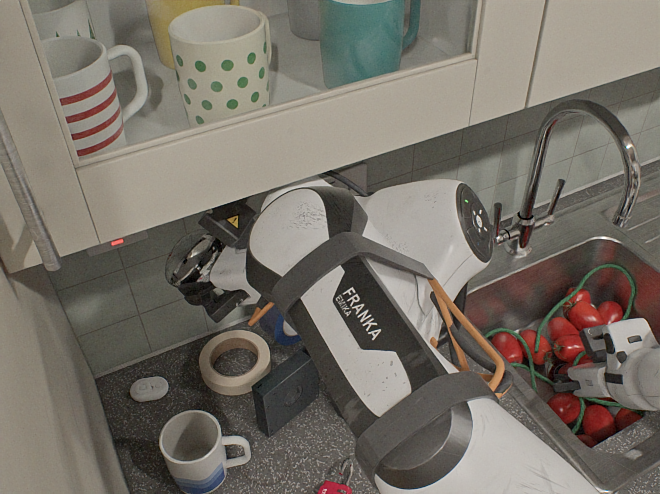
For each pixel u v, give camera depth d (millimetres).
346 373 358
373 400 339
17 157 383
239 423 963
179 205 513
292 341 1064
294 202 454
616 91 1237
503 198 1269
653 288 1206
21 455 313
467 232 507
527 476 306
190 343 1081
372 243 437
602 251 1278
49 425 430
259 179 536
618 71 677
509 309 1253
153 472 904
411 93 558
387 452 318
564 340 1183
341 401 351
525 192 1145
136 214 498
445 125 602
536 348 1199
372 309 373
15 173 386
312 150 544
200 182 509
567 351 1174
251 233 471
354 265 402
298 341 1078
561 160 1286
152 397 990
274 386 886
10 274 506
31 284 628
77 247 490
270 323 1011
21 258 472
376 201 551
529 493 300
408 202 526
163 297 999
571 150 1282
